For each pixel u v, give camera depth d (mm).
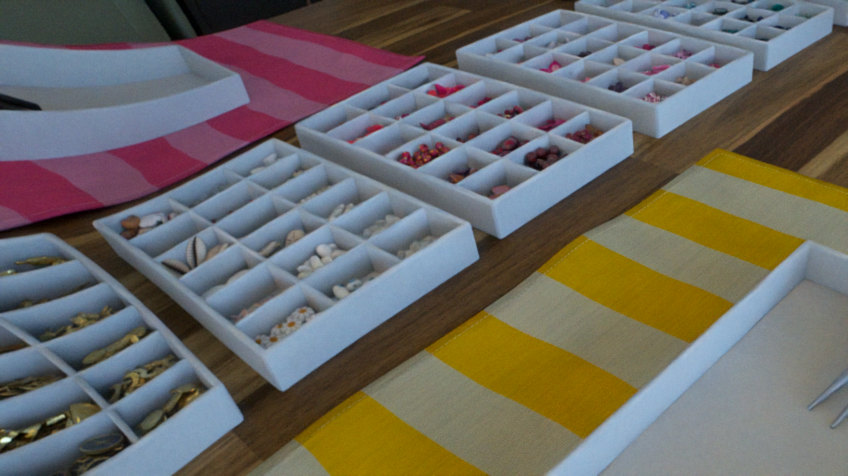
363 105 488
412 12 693
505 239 384
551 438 281
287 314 325
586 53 547
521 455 275
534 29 580
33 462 256
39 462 257
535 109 455
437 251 344
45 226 406
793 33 559
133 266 375
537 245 380
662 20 575
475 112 456
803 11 618
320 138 437
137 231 379
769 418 282
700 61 526
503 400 296
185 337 331
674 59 515
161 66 573
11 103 499
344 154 431
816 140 464
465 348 318
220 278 350
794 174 428
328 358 316
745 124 482
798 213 397
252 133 491
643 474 263
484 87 494
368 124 463
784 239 380
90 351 309
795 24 590
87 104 526
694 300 341
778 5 619
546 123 469
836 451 270
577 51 552
